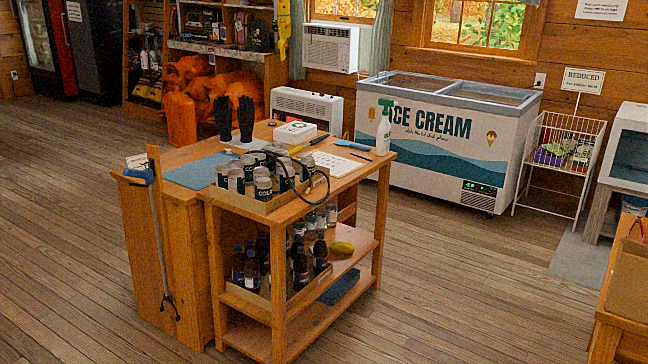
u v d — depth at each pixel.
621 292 1.445
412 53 4.186
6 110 5.824
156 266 2.231
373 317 2.534
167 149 4.752
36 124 5.359
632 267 1.409
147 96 5.674
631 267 1.410
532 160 3.466
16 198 3.680
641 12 3.212
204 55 5.253
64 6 5.819
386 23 4.156
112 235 3.221
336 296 2.451
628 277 1.424
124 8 5.579
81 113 5.798
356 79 4.543
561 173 3.822
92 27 5.636
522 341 2.399
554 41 3.556
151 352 2.260
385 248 3.169
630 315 1.450
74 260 2.938
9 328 2.380
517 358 2.292
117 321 2.449
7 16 6.102
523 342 2.393
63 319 2.451
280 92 4.375
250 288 2.101
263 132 2.756
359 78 4.522
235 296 2.144
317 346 2.327
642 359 1.505
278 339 1.993
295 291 2.178
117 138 5.008
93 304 2.565
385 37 4.185
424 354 2.298
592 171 3.634
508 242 3.286
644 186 2.994
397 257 3.073
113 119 5.613
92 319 2.457
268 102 4.820
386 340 2.378
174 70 5.097
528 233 3.409
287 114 4.397
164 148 4.775
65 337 2.334
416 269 2.955
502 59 3.752
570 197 3.841
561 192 3.868
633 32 3.271
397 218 3.559
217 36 5.067
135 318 2.473
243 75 5.134
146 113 5.660
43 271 2.825
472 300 2.690
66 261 2.926
